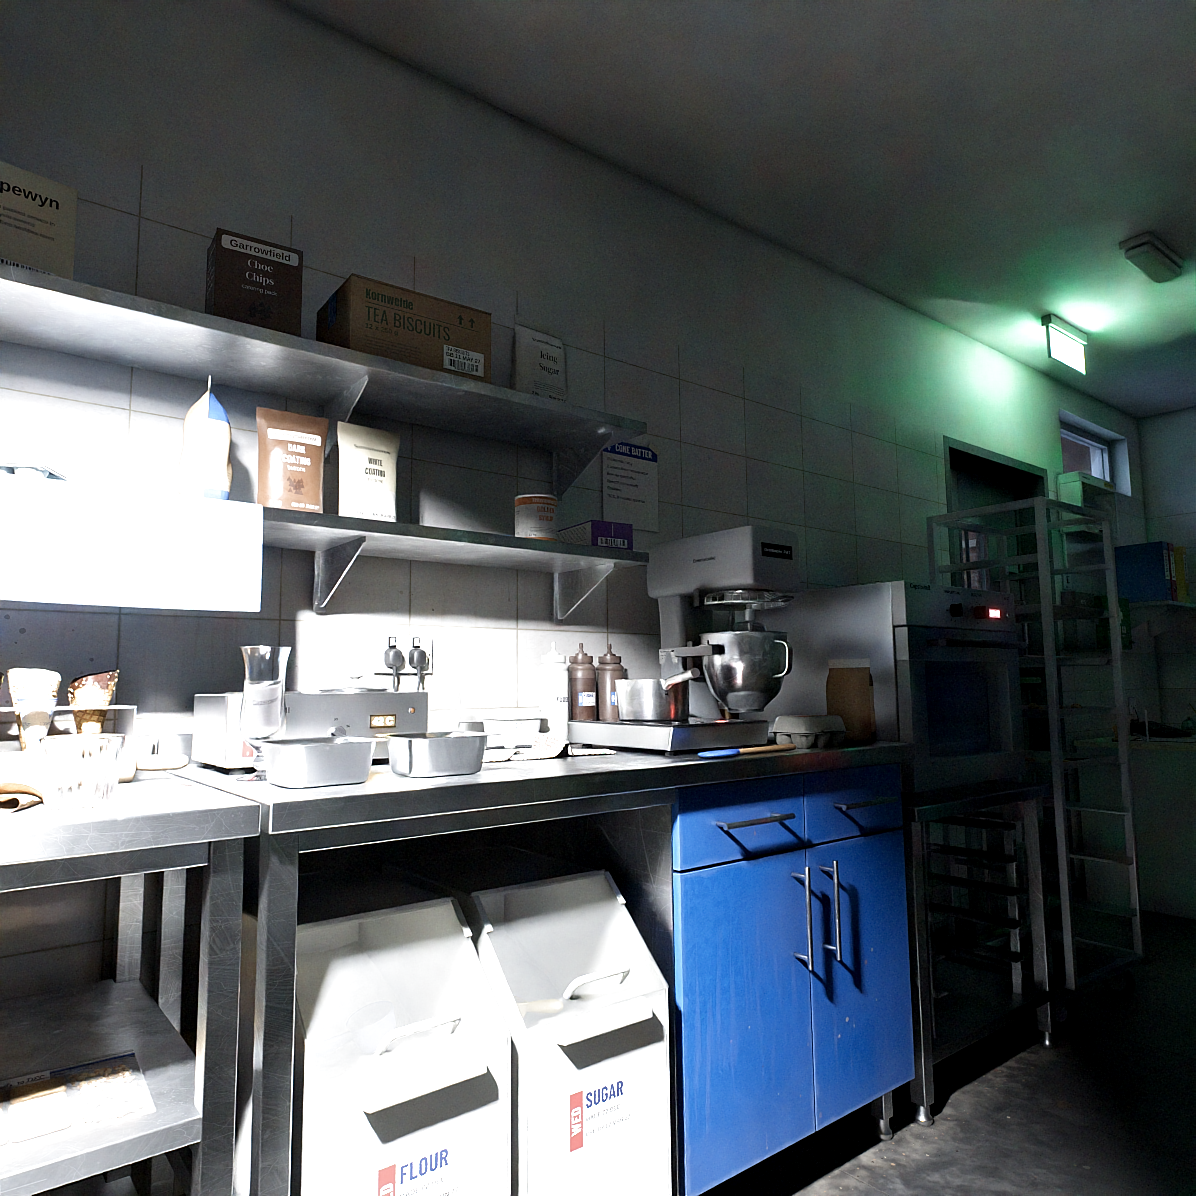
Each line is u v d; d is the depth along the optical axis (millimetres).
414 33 2010
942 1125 1987
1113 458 4969
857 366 3238
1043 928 2421
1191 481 4823
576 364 2362
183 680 1661
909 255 3082
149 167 1707
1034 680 4012
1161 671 4886
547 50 2068
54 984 1487
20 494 1272
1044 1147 1889
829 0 1926
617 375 2456
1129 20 1994
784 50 2077
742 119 2329
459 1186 1195
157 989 1529
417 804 1196
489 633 2107
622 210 2528
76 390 1591
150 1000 1399
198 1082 1037
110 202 1656
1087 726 4235
